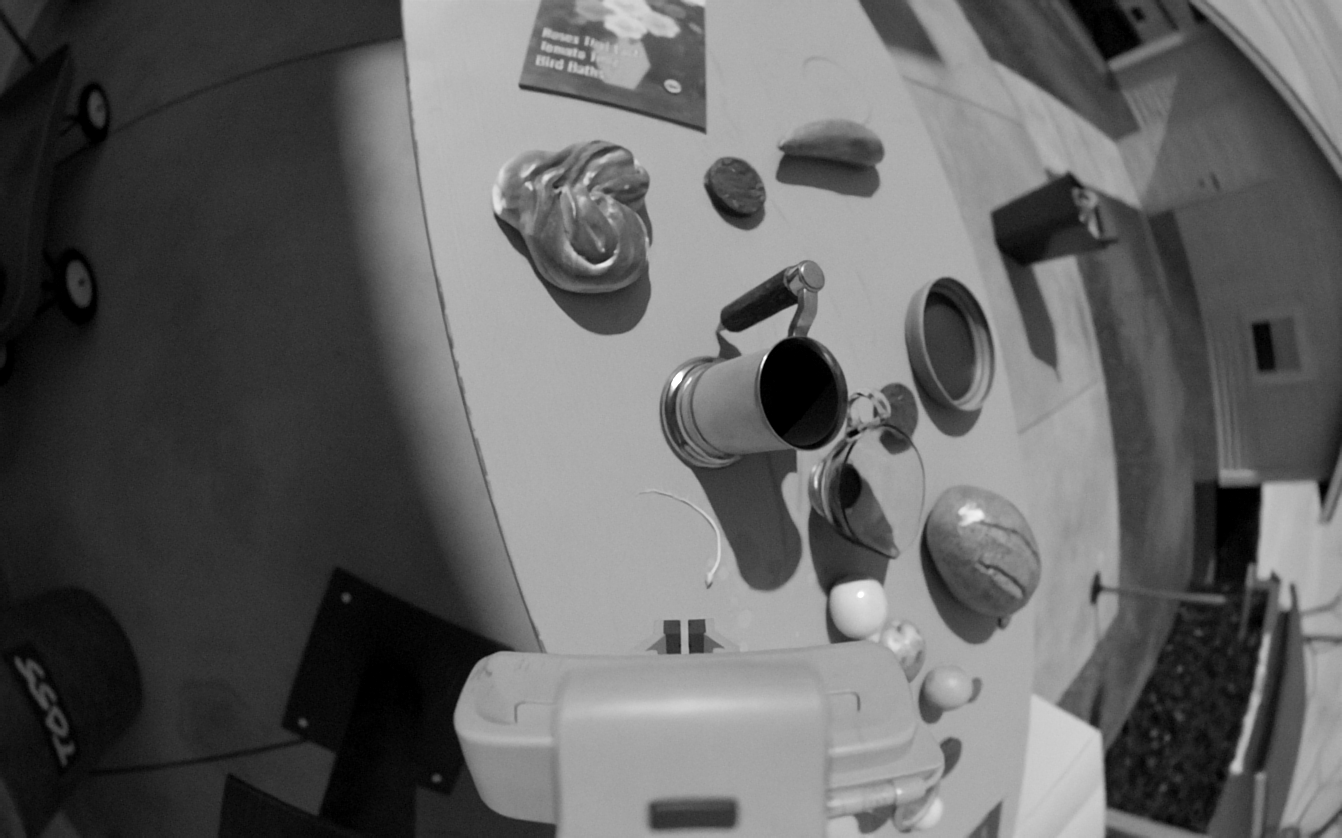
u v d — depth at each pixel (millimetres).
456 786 1022
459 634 1053
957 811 633
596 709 103
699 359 461
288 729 868
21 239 428
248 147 883
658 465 452
